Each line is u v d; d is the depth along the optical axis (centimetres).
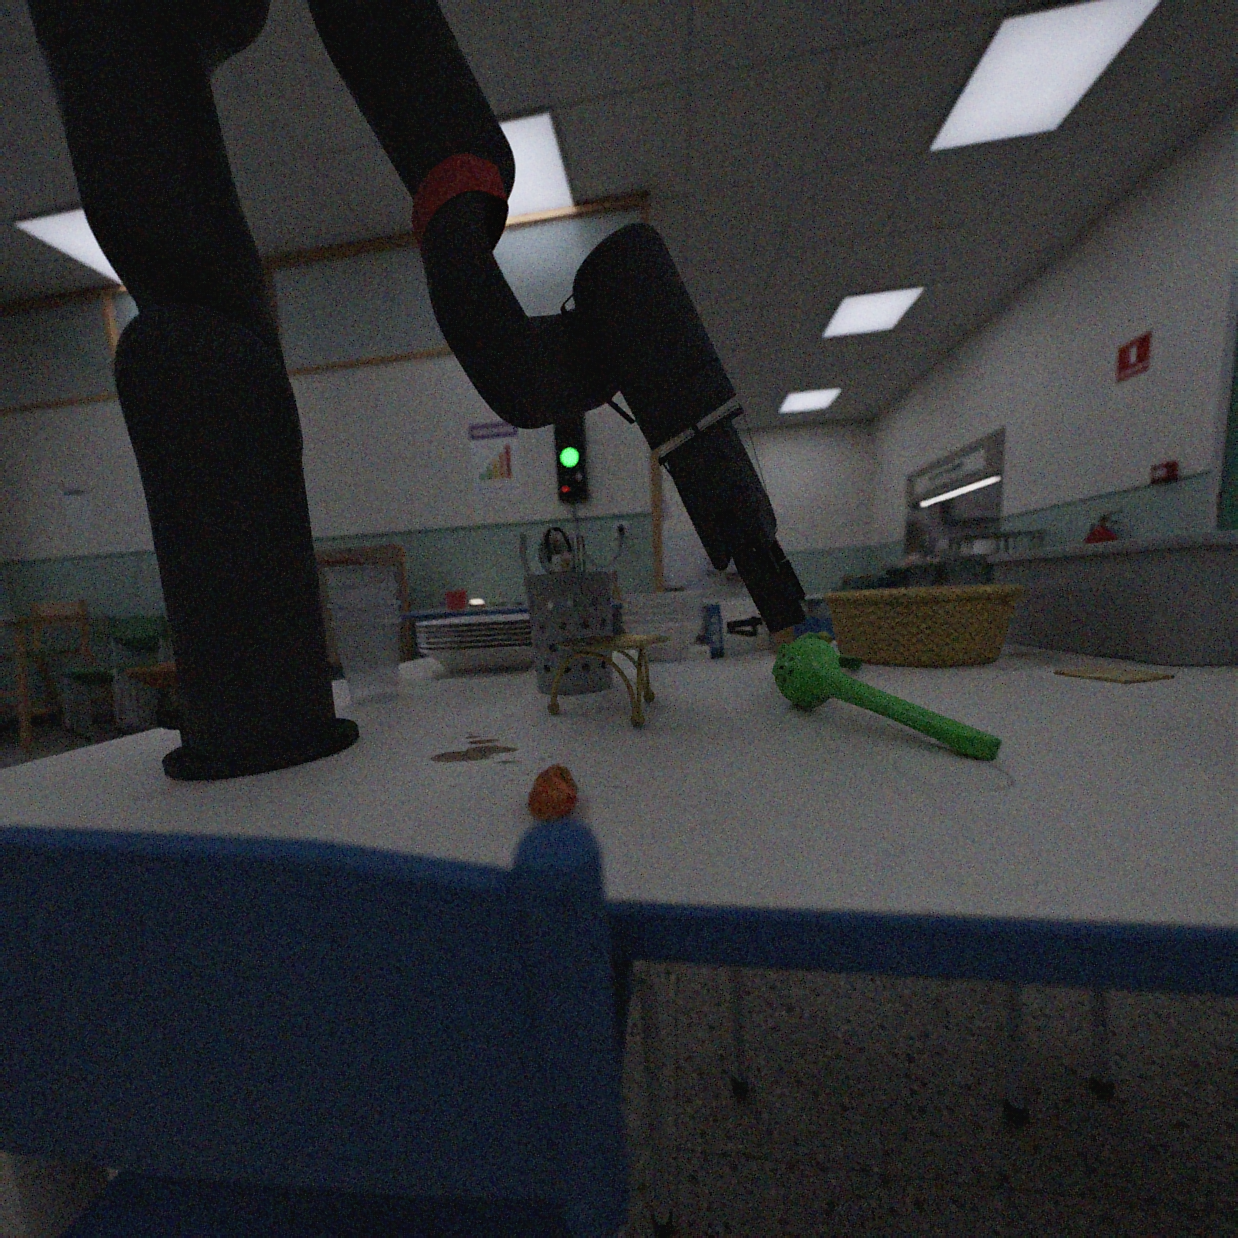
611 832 22.1
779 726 37.3
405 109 32.7
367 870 13.7
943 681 50.2
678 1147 64.6
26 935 16.1
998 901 16.0
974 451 422.7
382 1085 16.1
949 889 16.8
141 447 30.5
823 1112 68.0
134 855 14.6
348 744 37.9
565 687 53.1
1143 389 271.4
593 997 13.4
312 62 188.6
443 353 279.3
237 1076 16.9
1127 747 29.1
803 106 216.2
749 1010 85.0
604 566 278.2
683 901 16.9
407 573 302.1
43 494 332.0
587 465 277.5
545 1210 29.1
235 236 32.6
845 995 87.0
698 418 36.2
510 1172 16.6
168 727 37.2
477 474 287.1
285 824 24.7
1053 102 219.5
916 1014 82.5
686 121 220.8
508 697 53.8
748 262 318.3
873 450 637.0
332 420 295.5
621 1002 43.5
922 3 179.8
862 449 639.3
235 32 34.4
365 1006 15.2
